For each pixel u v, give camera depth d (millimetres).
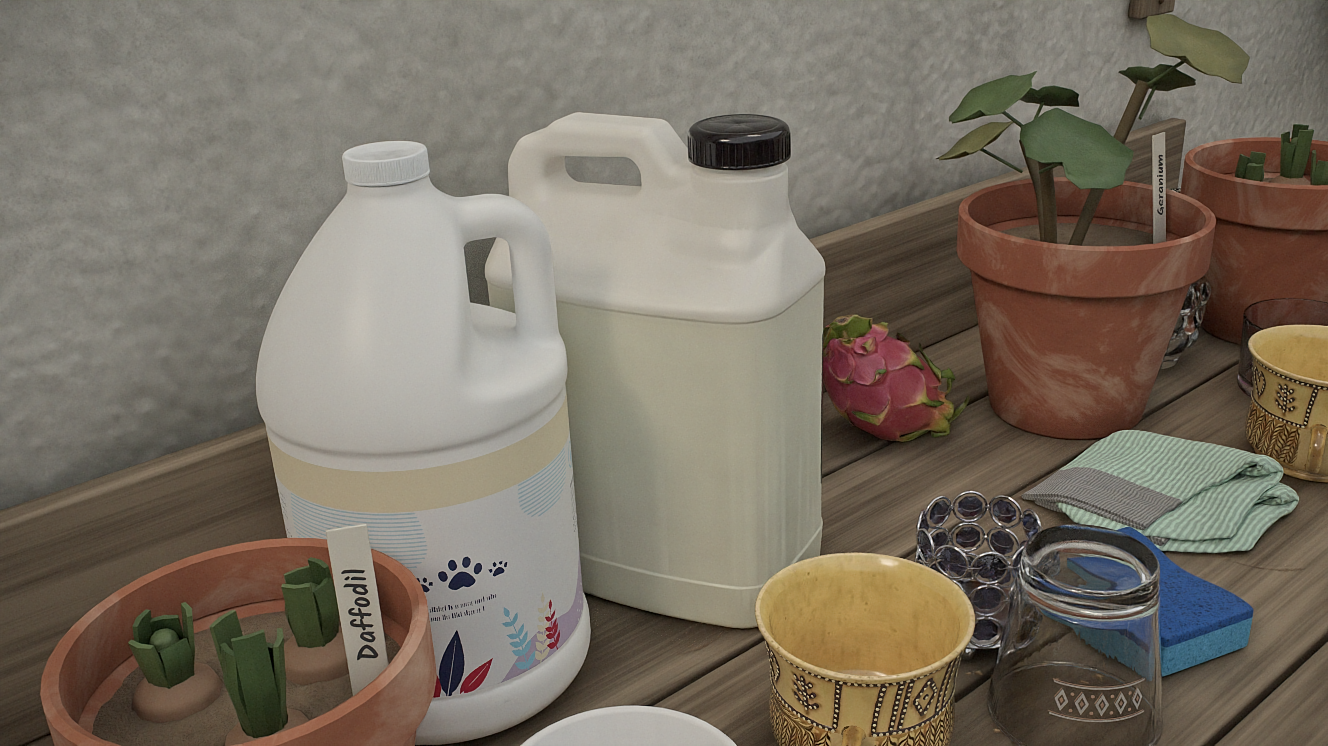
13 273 625
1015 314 905
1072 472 866
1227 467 827
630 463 715
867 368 903
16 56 598
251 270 707
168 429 702
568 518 658
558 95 808
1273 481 819
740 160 647
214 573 576
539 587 640
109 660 543
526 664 648
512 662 641
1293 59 1471
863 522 846
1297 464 861
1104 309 872
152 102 645
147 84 641
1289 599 746
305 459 591
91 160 634
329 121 711
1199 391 1006
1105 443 905
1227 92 1390
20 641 653
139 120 644
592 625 751
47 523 645
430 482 584
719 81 895
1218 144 1121
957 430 963
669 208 685
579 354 702
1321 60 1520
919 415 926
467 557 606
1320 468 854
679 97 875
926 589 641
